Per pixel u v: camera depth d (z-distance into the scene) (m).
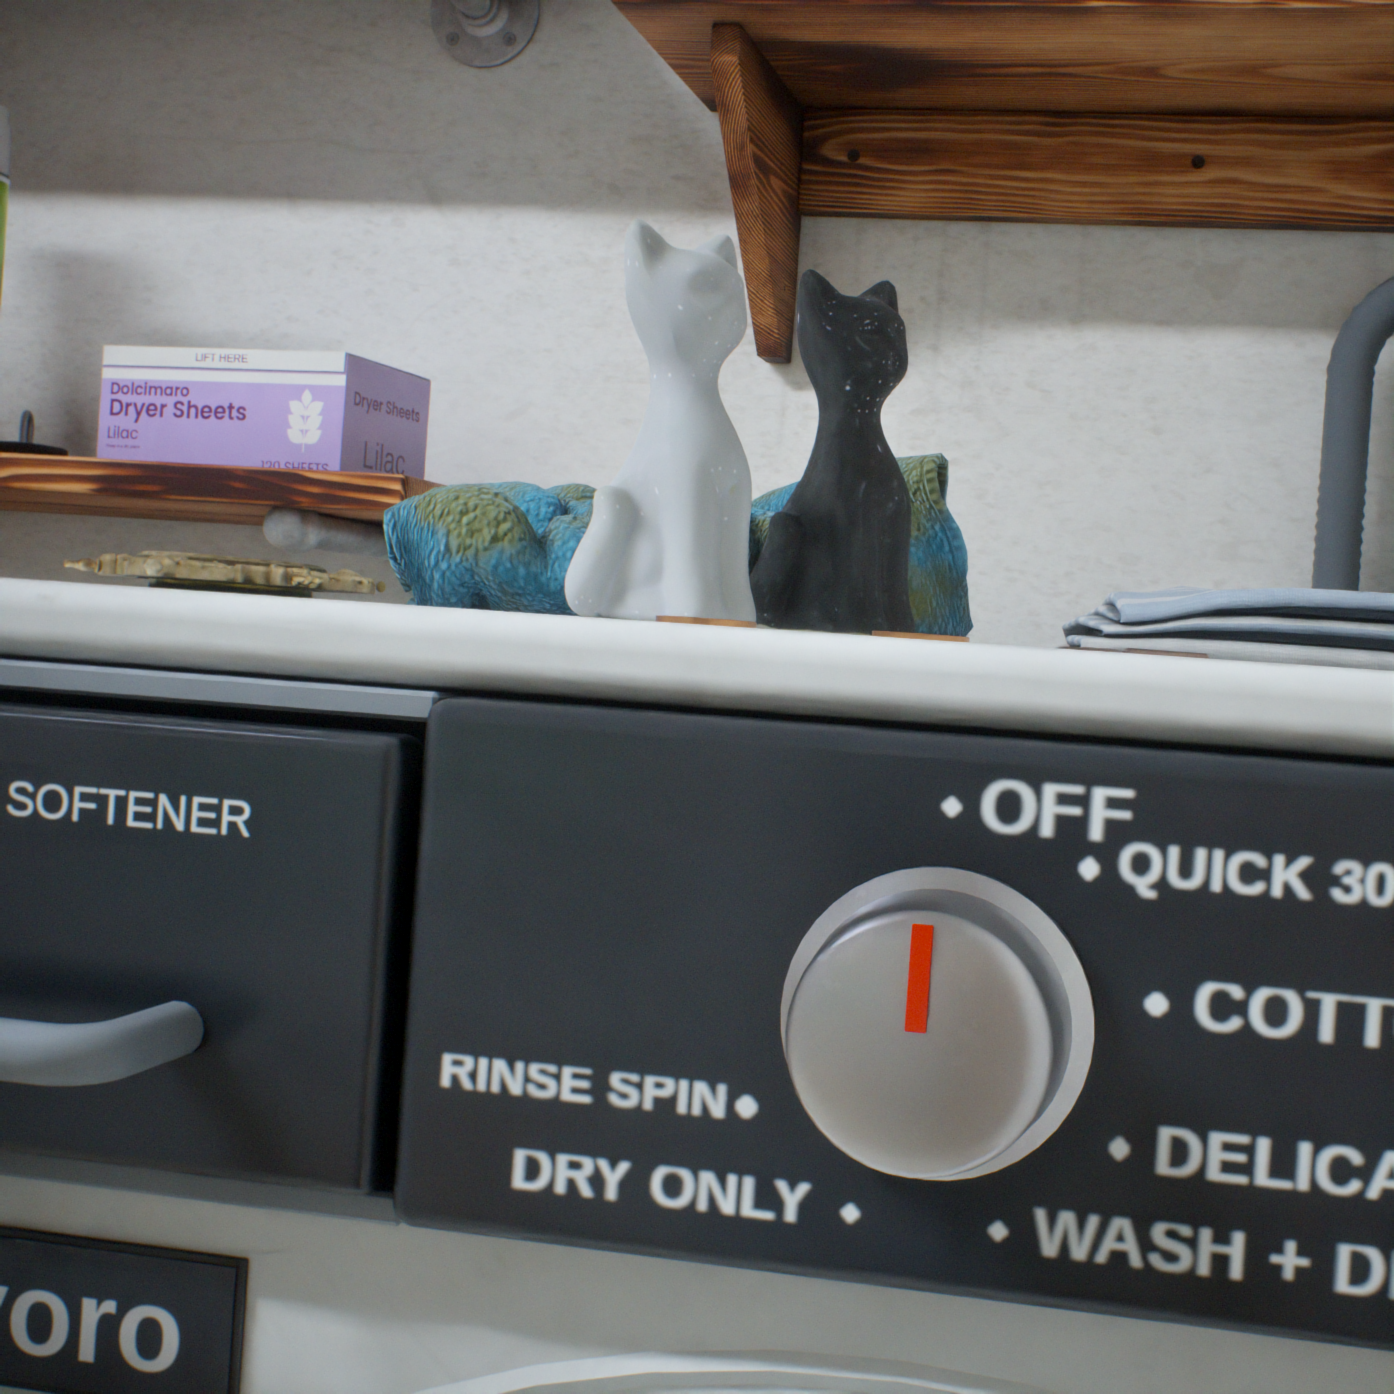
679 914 0.357
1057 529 1.162
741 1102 0.355
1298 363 1.137
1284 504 1.138
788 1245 0.353
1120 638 0.762
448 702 0.368
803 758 0.353
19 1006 0.379
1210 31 0.986
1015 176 1.149
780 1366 0.366
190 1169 0.373
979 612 1.169
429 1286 0.380
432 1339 0.380
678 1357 0.371
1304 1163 0.337
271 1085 0.369
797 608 0.534
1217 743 0.354
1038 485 1.164
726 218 1.200
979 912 0.332
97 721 0.377
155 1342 0.388
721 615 0.474
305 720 0.657
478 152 1.229
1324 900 0.337
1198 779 0.341
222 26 1.261
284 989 0.369
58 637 0.392
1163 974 0.342
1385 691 0.346
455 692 0.386
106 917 0.376
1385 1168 0.334
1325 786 0.337
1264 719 0.349
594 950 0.360
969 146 1.154
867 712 0.364
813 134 1.171
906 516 0.538
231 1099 0.371
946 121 1.157
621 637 0.371
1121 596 0.790
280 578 0.468
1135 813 0.343
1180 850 0.341
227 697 0.383
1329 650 0.751
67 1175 0.388
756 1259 0.355
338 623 0.381
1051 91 1.108
